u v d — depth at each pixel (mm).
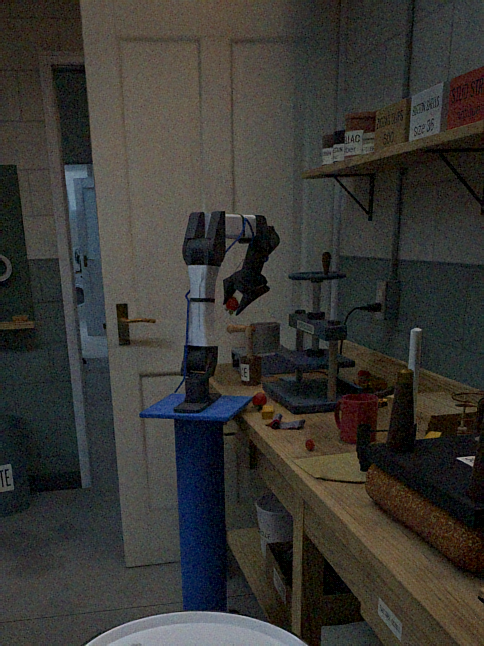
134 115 2388
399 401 1142
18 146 3319
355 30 2298
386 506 1155
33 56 3200
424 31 1873
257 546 2677
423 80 1902
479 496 944
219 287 2641
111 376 2683
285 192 2567
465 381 1835
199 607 2012
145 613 2632
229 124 2448
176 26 2314
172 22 2307
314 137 2515
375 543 1083
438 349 1959
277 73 2423
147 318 2575
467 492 981
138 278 2584
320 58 2428
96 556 3115
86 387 6622
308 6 2365
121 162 2427
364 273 2410
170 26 2310
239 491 2970
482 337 1738
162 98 2384
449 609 890
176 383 2746
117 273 2554
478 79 1373
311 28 2390
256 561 2556
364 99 2280
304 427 1731
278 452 1543
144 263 2564
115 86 2342
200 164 2487
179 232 2548
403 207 2084
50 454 3878
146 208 2498
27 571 2997
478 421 1302
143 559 2986
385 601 1079
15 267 3488
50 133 3313
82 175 12006
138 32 2299
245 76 2408
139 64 2336
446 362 1922
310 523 1484
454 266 1836
